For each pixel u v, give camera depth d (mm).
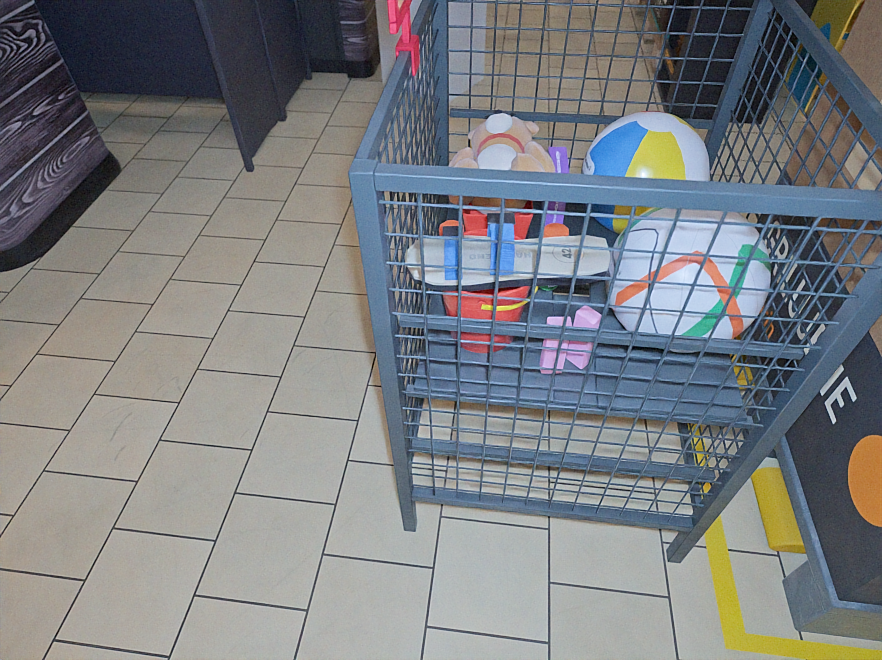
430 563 1096
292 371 1420
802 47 2289
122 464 1252
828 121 1040
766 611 1028
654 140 878
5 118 1579
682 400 737
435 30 973
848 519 889
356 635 1013
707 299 701
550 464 899
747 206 506
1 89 1559
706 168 907
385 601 1050
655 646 993
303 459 1253
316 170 2040
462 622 1024
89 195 1899
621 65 2590
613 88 2436
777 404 722
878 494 826
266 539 1133
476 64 2427
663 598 1046
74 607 1052
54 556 1117
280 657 991
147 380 1408
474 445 927
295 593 1063
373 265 616
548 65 2602
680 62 2139
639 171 883
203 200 1925
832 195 494
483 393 803
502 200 541
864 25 955
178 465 1248
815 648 986
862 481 863
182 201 1923
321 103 2387
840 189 500
